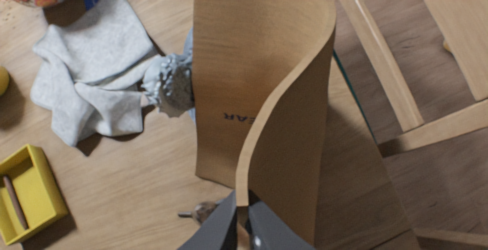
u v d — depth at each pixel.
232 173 0.364
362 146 0.389
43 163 0.394
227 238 0.091
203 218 0.323
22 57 0.437
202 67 0.220
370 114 1.150
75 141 0.386
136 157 0.401
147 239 0.382
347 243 0.370
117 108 0.384
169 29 0.430
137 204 0.391
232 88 0.232
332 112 0.398
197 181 0.392
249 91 0.234
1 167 0.386
